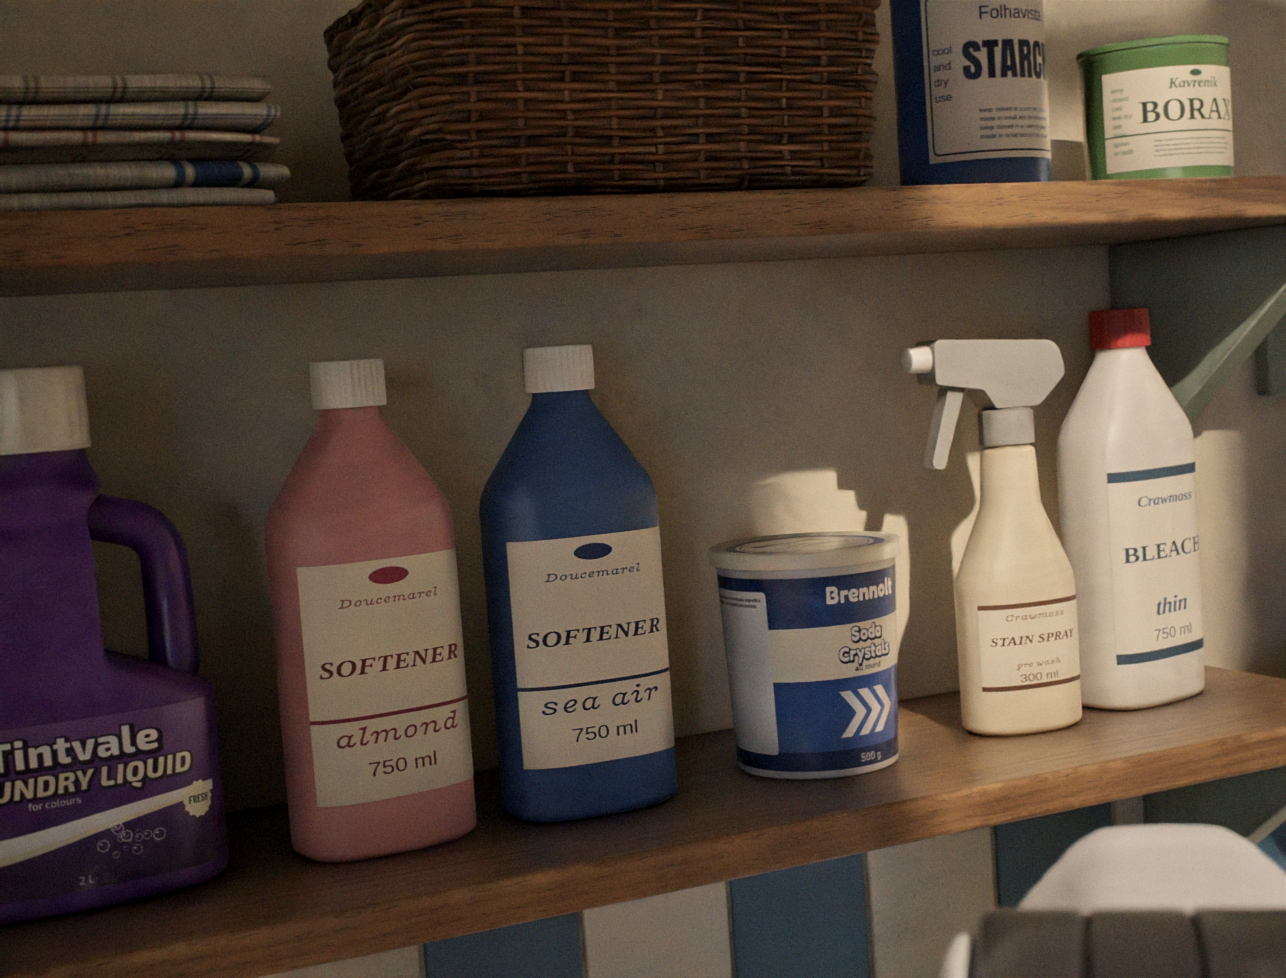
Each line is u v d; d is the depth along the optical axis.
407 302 1.088
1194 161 1.114
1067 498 1.162
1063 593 1.111
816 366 1.208
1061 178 1.286
